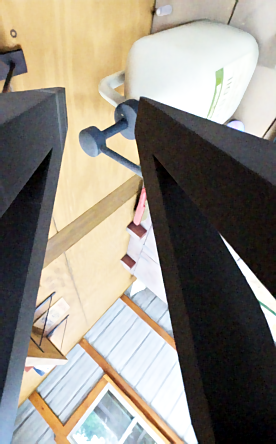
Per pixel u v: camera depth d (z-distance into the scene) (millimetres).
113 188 781
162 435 2262
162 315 2979
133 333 2803
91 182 646
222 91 319
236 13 351
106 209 846
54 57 342
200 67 275
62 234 706
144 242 1295
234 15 354
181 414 2444
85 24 347
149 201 57
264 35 346
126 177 806
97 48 389
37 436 2199
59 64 355
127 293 3057
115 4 364
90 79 418
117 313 2919
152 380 2571
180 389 2566
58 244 728
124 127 302
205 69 276
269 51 353
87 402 2356
